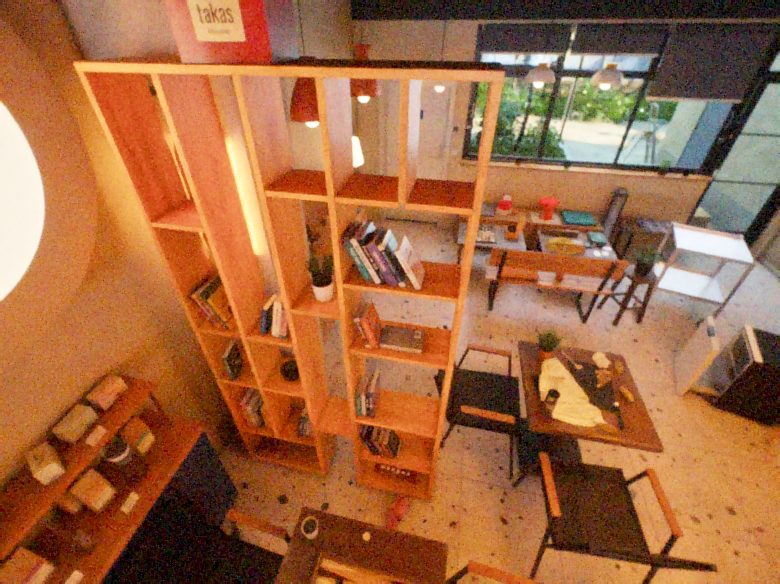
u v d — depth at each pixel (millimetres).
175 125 1159
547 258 3343
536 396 2145
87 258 1387
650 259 3339
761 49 3554
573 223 4531
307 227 3296
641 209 4653
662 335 3592
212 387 2457
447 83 2820
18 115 1117
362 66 968
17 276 1175
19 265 1177
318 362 2018
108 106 1207
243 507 2342
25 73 1121
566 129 10261
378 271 1359
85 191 1347
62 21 1296
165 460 1687
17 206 1150
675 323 3733
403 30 4085
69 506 1463
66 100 1343
